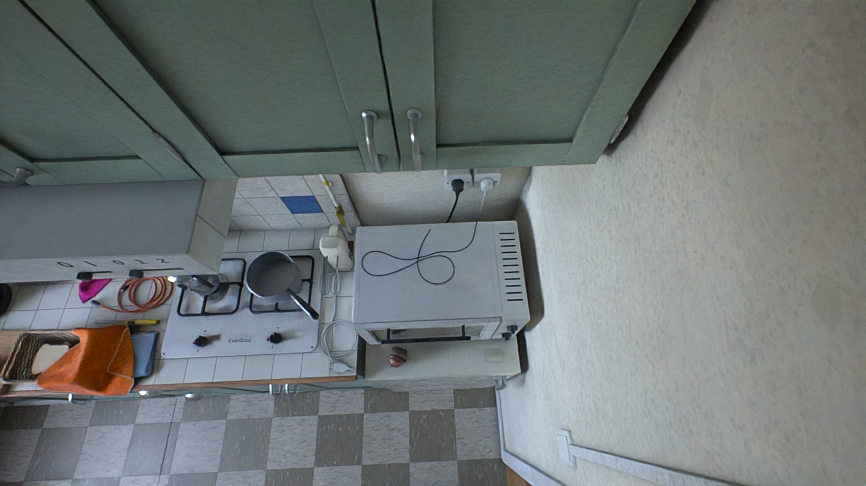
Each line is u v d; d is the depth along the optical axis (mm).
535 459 1288
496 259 1146
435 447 1967
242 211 1349
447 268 1134
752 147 366
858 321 280
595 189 724
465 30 424
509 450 1790
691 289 463
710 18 413
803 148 316
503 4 399
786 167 332
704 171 432
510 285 1112
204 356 1291
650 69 475
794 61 321
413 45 430
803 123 315
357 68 455
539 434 1221
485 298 1097
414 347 1337
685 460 488
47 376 1205
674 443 509
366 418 2024
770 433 359
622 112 543
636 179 577
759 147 358
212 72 461
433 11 402
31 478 1920
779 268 343
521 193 1330
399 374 1300
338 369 1266
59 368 1236
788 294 335
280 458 1950
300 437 1989
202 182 651
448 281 1118
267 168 628
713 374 431
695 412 465
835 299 296
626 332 627
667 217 504
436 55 452
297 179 1184
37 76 455
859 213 277
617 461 654
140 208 631
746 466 390
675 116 479
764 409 365
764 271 359
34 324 1346
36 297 1386
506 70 477
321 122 546
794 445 335
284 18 402
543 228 1080
